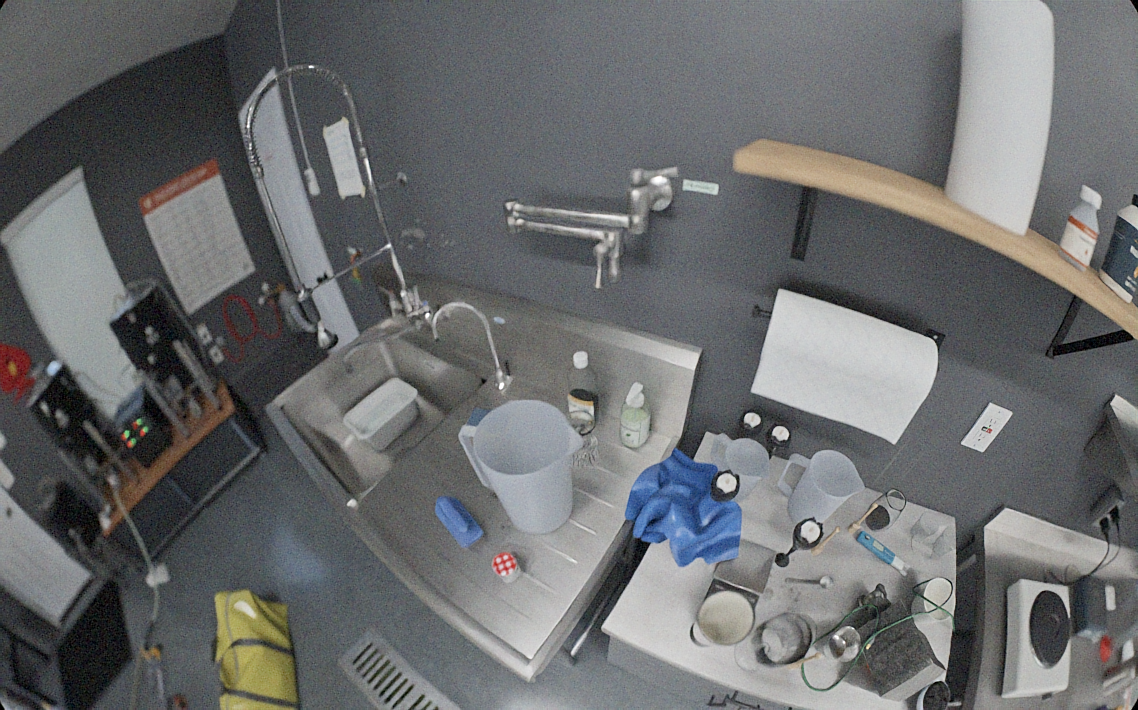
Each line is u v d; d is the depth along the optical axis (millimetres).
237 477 1781
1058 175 153
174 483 1357
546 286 898
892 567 497
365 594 1324
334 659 1051
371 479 1217
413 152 873
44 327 644
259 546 1449
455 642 1181
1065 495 268
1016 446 364
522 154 708
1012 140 141
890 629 351
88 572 780
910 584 453
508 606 595
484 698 995
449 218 949
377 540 688
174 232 1417
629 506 703
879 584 449
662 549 647
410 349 1318
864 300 490
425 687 1010
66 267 743
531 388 1070
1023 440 348
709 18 375
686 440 931
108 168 826
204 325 1795
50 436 582
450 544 705
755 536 635
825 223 468
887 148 344
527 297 959
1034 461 333
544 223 675
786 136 429
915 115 288
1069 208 157
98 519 882
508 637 548
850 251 465
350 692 943
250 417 2211
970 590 546
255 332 2178
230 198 1708
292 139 1219
